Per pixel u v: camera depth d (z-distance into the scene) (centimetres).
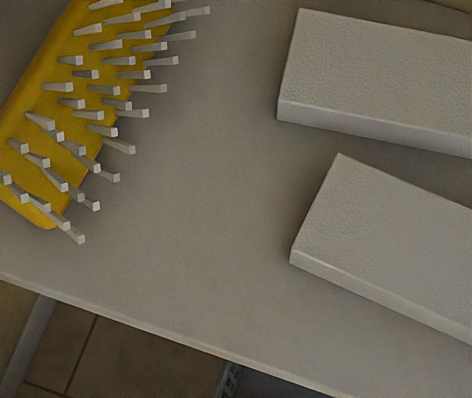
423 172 51.0
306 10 51.6
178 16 50.1
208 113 52.2
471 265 46.5
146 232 49.8
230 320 48.2
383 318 48.2
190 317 48.2
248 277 49.0
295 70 50.3
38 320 139.3
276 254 49.4
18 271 49.1
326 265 46.6
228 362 128.6
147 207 50.3
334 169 48.3
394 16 54.4
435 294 46.0
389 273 46.4
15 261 49.3
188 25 54.2
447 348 47.7
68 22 47.7
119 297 48.6
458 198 50.5
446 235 47.0
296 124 52.0
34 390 141.0
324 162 51.2
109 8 49.1
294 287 48.8
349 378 47.2
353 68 50.3
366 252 46.7
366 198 47.7
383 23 51.4
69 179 48.8
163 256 49.4
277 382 141.0
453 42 50.9
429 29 54.1
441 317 45.7
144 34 48.4
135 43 50.8
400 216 47.4
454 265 46.5
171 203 50.4
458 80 50.1
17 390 140.1
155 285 48.8
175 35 51.3
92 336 143.9
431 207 47.6
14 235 49.8
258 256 49.4
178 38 51.3
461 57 50.6
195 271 49.1
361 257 46.6
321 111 49.8
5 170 45.7
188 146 51.6
